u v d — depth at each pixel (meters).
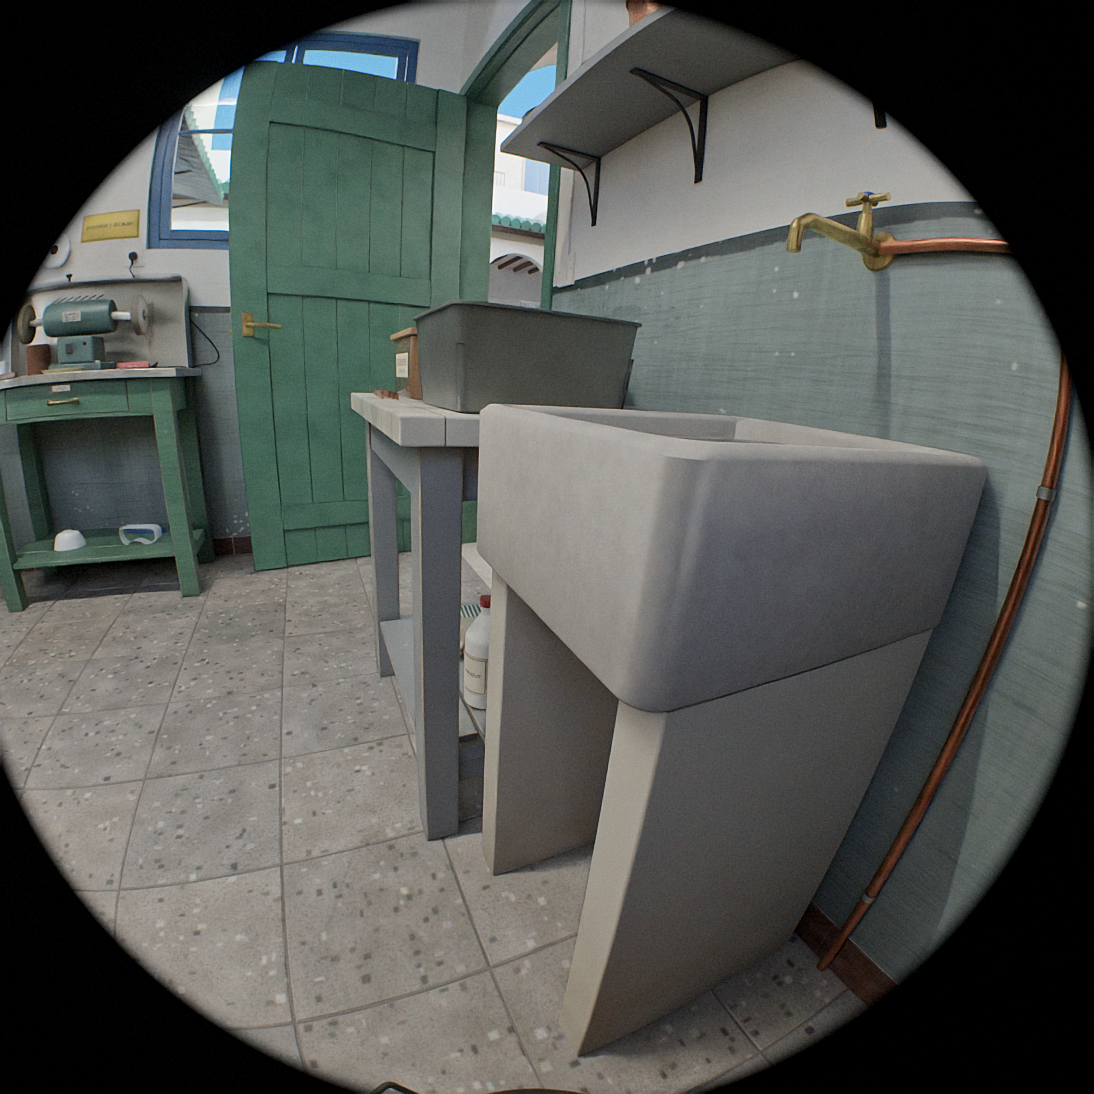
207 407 2.022
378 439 1.069
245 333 1.778
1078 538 0.401
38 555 1.615
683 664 0.350
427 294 2.094
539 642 0.717
